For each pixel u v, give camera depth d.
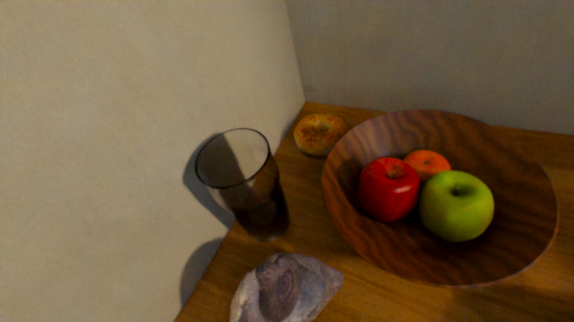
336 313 0.325
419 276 0.271
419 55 0.414
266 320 0.279
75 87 0.206
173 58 0.276
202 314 0.356
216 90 0.341
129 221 0.271
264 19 0.398
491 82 0.400
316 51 0.484
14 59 0.173
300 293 0.325
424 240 0.346
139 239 0.286
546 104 0.392
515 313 0.290
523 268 0.252
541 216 0.285
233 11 0.338
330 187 0.362
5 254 0.190
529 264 0.253
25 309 0.208
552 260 0.312
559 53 0.341
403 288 0.326
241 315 0.254
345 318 0.320
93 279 0.251
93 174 0.231
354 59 0.465
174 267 0.341
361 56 0.455
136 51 0.242
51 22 0.186
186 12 0.279
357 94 0.518
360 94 0.515
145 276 0.303
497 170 0.346
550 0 0.307
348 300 0.331
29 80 0.182
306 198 0.432
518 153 0.331
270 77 0.446
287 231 0.404
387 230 0.361
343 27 0.430
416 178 0.326
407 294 0.322
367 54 0.448
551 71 0.359
